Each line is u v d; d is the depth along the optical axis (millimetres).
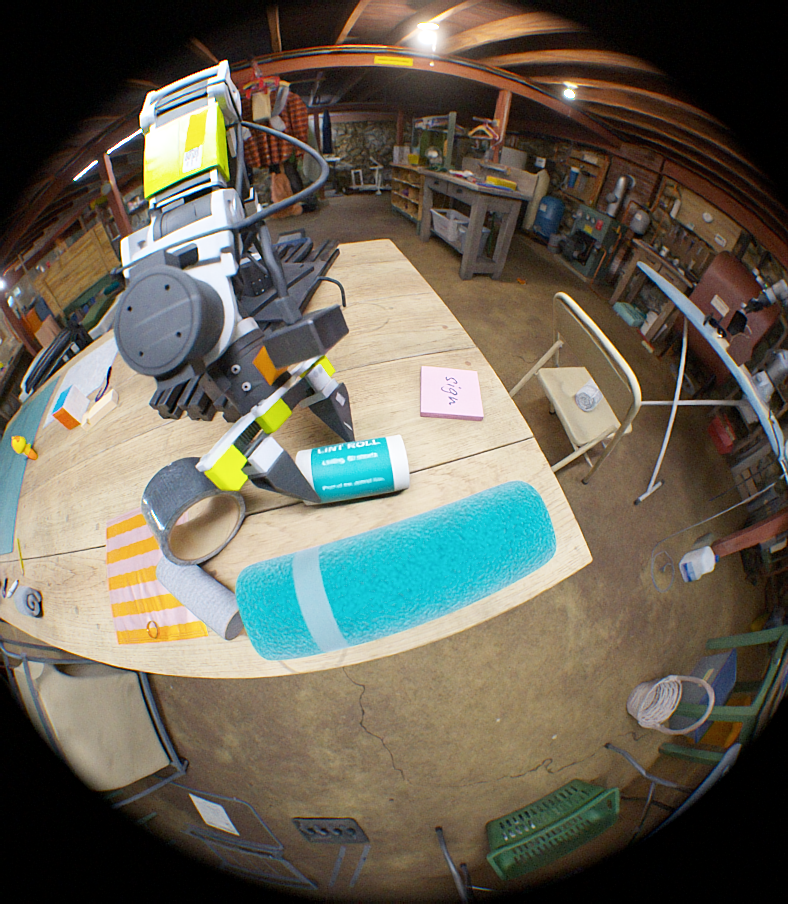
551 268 2473
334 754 581
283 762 526
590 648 789
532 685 736
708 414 1527
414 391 338
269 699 681
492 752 587
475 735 639
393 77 999
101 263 1041
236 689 678
